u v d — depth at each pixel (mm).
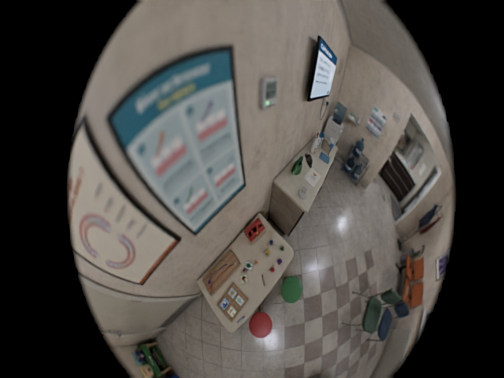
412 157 1311
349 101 1569
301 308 1079
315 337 830
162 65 112
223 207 644
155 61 92
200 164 379
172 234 396
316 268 1340
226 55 222
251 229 1037
